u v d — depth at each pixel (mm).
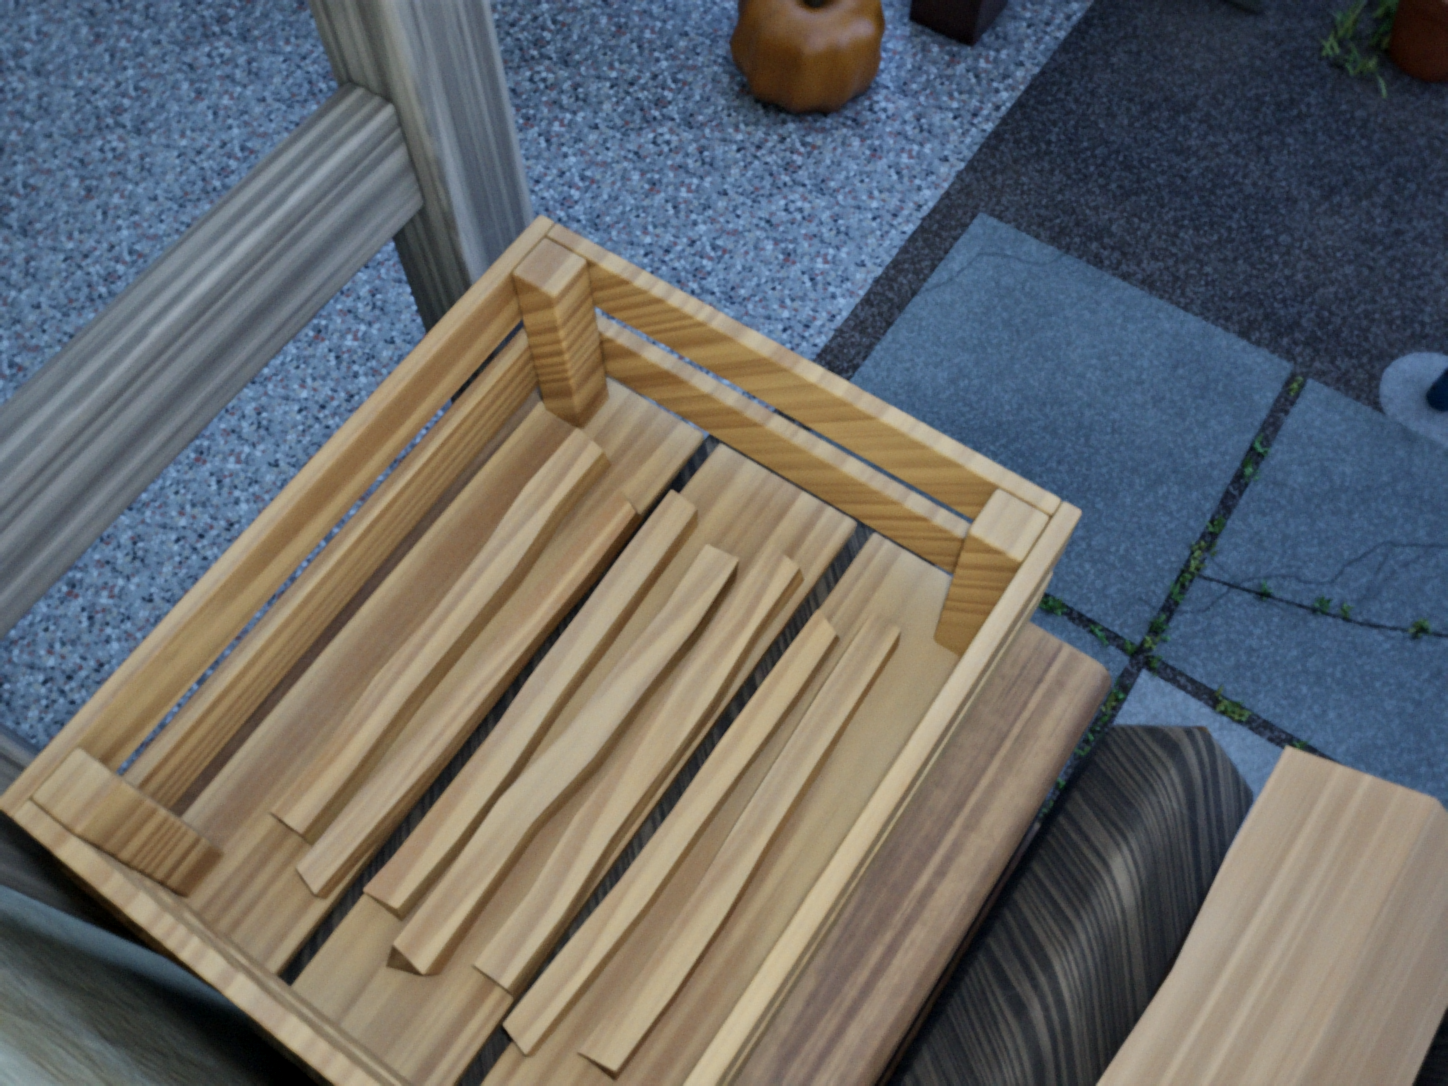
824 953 508
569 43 2131
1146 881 527
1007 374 1831
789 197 1981
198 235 488
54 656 1671
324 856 501
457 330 506
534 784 509
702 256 1934
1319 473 1756
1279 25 2129
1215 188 1977
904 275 1913
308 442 1805
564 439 596
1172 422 1793
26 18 2188
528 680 528
